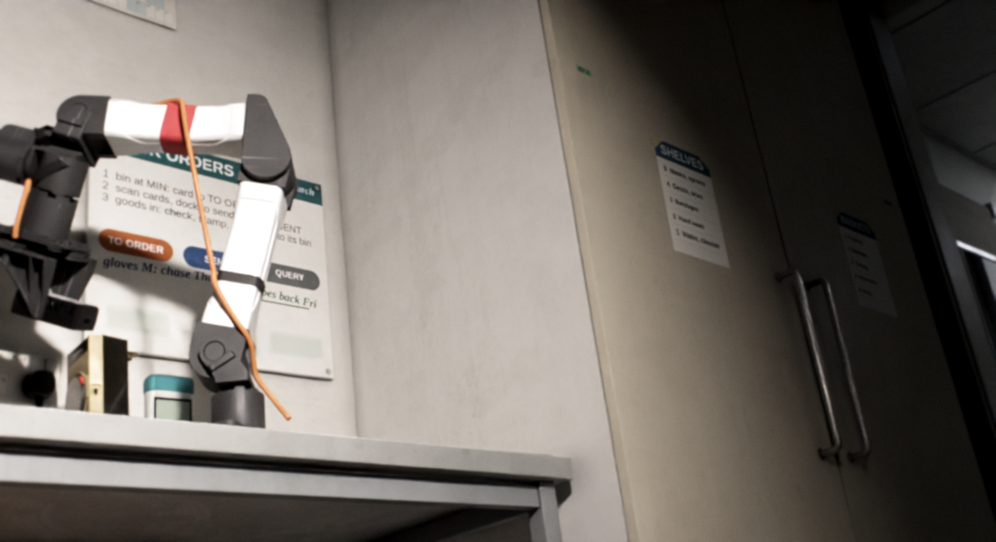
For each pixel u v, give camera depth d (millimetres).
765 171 2045
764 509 1627
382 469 1299
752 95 2128
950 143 4590
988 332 4225
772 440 1713
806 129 2239
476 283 1752
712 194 1874
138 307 1708
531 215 1683
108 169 1766
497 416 1656
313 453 1214
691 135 1905
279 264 1929
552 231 1641
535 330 1629
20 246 1352
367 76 2113
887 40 2717
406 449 1307
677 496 1498
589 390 1525
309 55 2199
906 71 4010
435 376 1786
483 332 1717
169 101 1425
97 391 1100
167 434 1103
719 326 1734
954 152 4611
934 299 2418
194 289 1790
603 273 1577
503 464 1406
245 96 2042
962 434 2195
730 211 1897
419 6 2023
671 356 1614
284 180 1374
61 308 1355
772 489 1662
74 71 1808
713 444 1602
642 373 1550
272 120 1395
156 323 1719
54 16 1822
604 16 1856
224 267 1331
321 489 1232
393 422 1847
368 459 1263
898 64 2705
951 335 2374
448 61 1922
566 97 1684
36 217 1363
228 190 1914
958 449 2156
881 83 2617
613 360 1516
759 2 2321
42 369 1546
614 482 1460
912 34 3783
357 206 2055
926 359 2213
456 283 1790
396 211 1956
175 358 1724
